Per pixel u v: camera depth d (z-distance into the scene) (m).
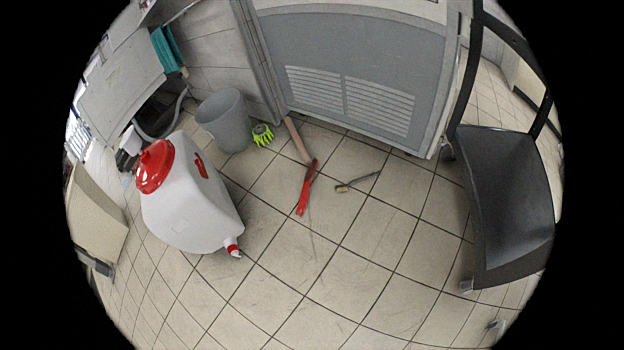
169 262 0.685
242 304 0.577
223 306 0.574
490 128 0.551
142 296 0.575
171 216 0.432
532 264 0.125
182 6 0.490
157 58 0.844
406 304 0.499
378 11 0.347
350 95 0.658
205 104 0.840
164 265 0.677
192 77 1.055
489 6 0.584
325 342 0.474
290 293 0.587
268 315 0.549
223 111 0.932
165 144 0.454
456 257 0.537
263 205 0.773
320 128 0.928
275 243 0.688
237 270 0.649
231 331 0.514
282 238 0.695
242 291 0.605
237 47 0.636
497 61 1.112
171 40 0.641
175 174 0.443
